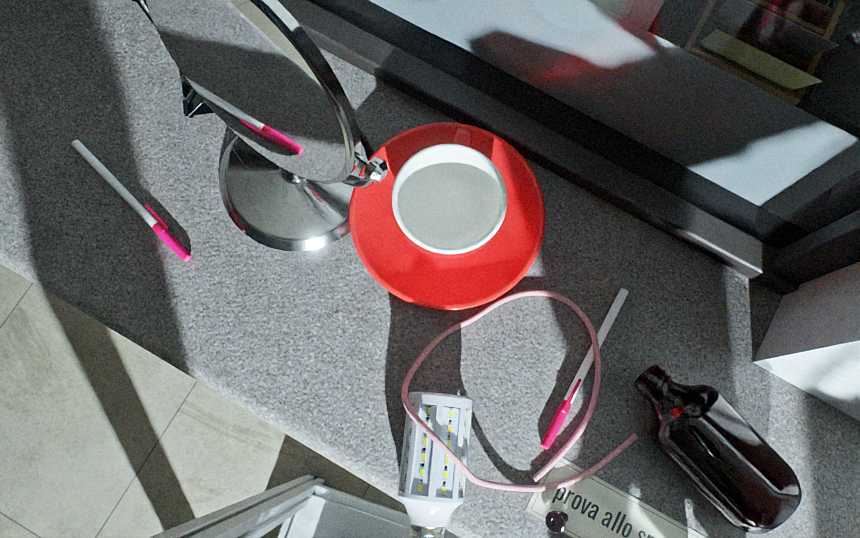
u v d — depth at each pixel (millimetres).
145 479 1491
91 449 1502
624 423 562
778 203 564
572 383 563
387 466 550
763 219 585
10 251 579
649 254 595
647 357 575
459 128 563
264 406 557
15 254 579
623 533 543
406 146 593
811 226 569
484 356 571
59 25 627
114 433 1511
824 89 630
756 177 547
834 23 584
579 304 583
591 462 555
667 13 648
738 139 516
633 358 574
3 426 1507
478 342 574
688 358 576
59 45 623
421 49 611
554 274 589
